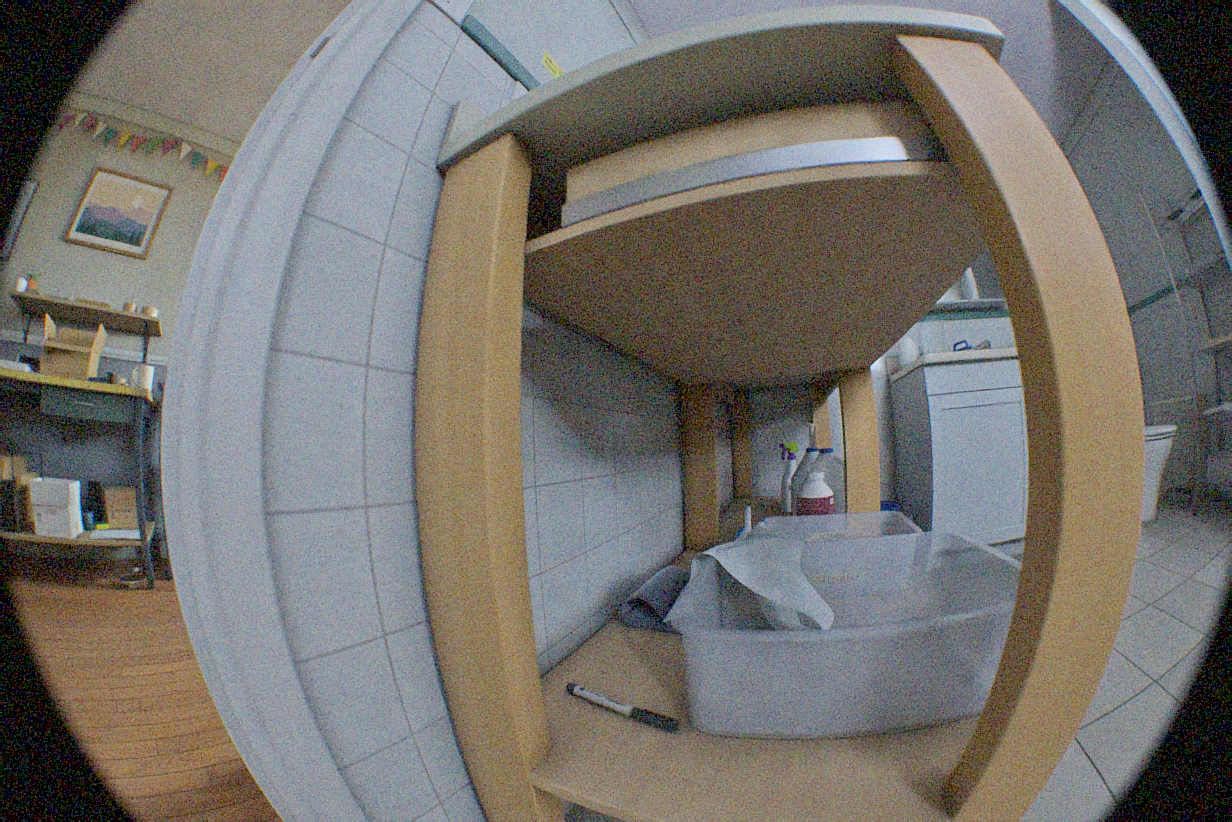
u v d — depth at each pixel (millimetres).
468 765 236
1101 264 70
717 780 191
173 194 753
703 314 451
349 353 229
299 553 176
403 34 219
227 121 831
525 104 246
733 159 228
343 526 212
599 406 590
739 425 1854
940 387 1059
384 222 252
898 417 1464
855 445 783
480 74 341
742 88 221
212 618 101
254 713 99
